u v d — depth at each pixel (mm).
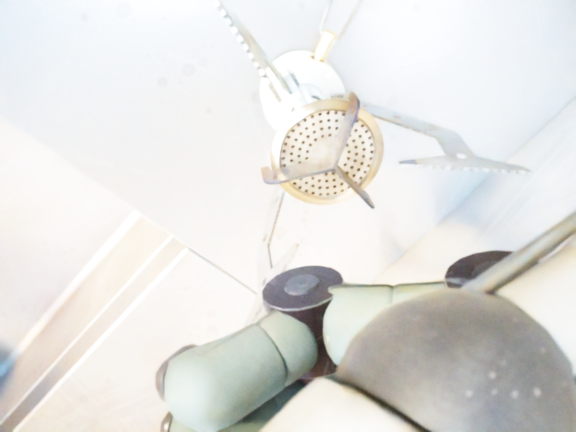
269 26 260
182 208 301
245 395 88
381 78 279
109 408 365
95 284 411
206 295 329
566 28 276
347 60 272
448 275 93
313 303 95
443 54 276
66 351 377
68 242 428
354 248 325
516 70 284
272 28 261
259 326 94
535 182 283
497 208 293
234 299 333
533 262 57
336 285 98
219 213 305
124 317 331
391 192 310
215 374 87
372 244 325
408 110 288
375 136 207
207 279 324
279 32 262
